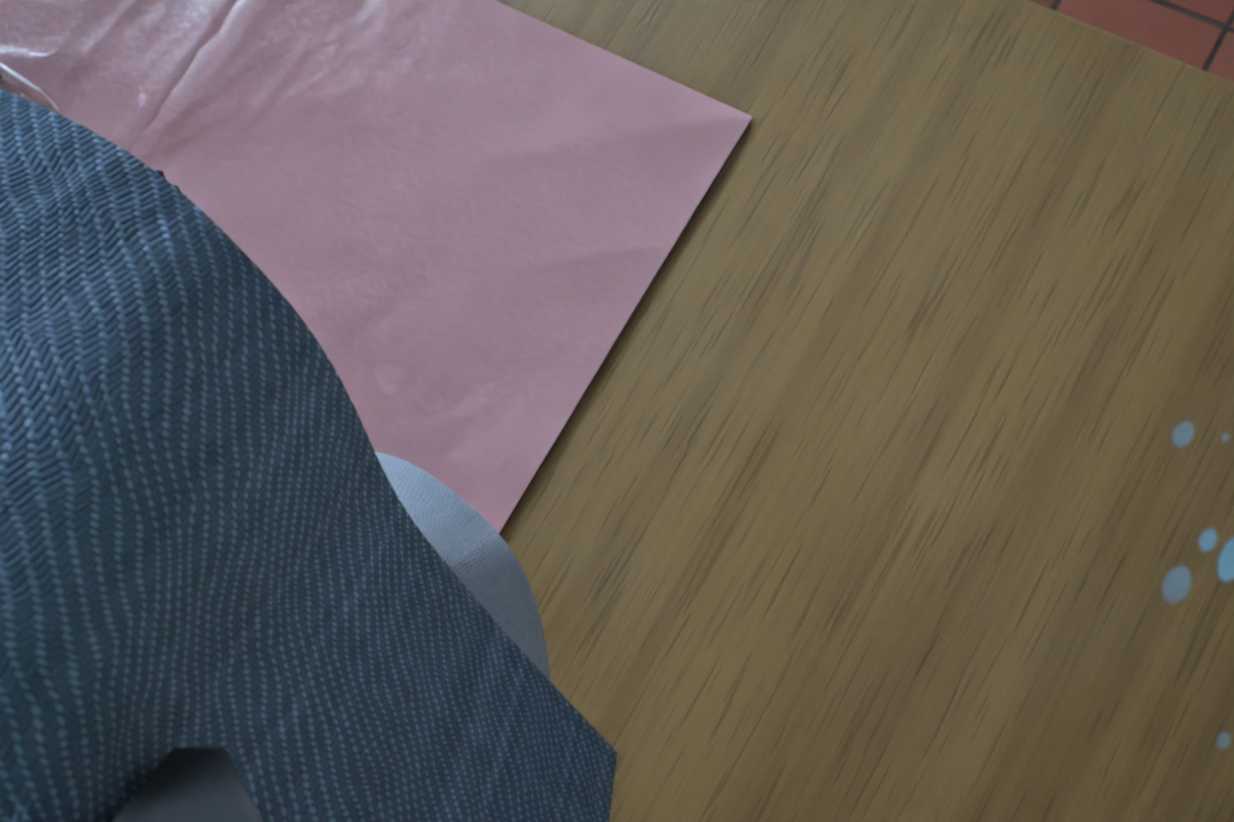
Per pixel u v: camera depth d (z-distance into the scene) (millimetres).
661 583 250
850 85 279
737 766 238
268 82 295
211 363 89
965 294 261
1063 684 235
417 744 108
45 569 72
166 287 88
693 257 271
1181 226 260
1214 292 255
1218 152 264
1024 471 248
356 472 107
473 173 282
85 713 71
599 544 254
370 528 109
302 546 98
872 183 271
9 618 69
